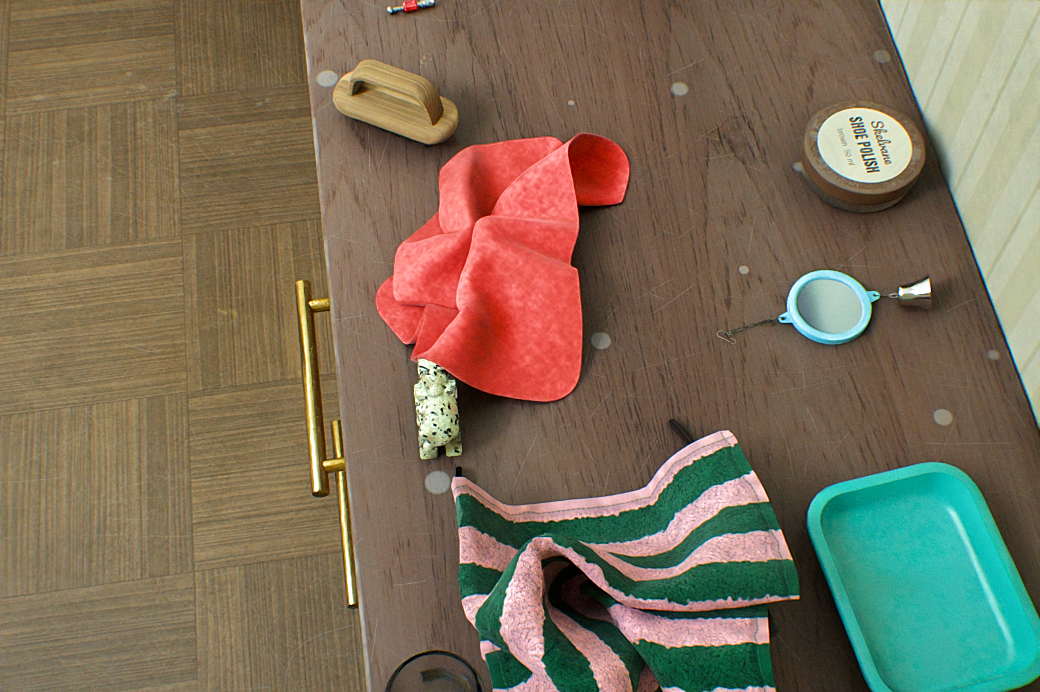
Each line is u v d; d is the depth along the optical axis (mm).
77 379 1722
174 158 1892
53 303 1777
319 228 1835
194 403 1706
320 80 921
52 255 1814
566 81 921
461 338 783
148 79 1961
